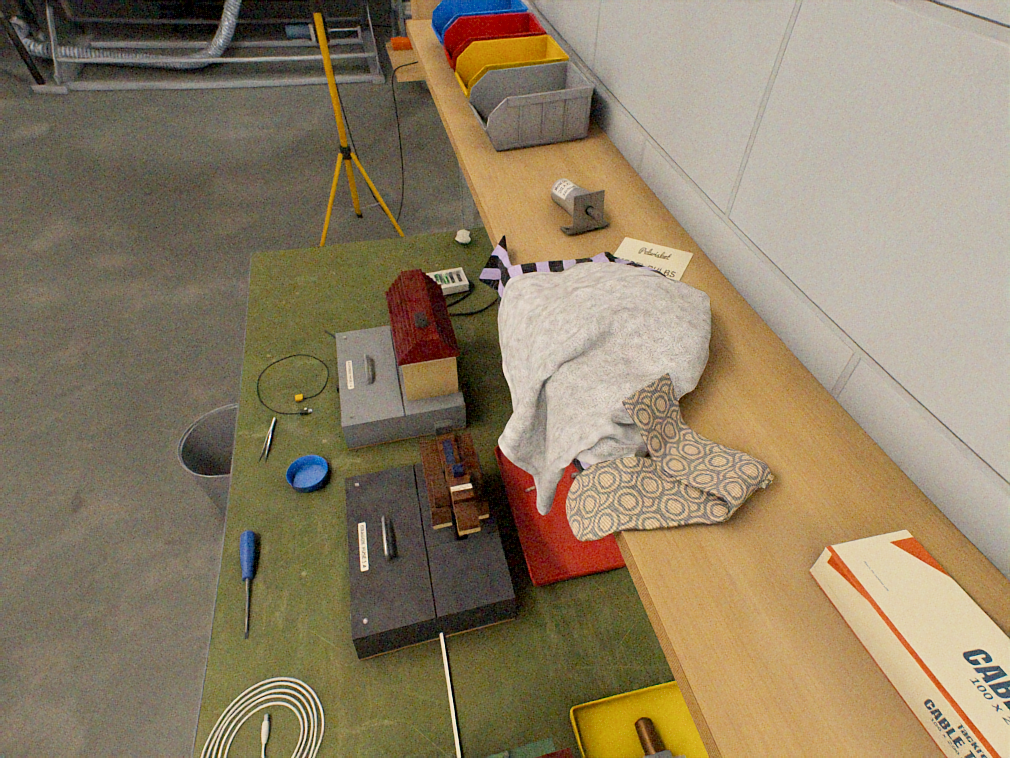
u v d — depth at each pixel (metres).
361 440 1.292
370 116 4.734
